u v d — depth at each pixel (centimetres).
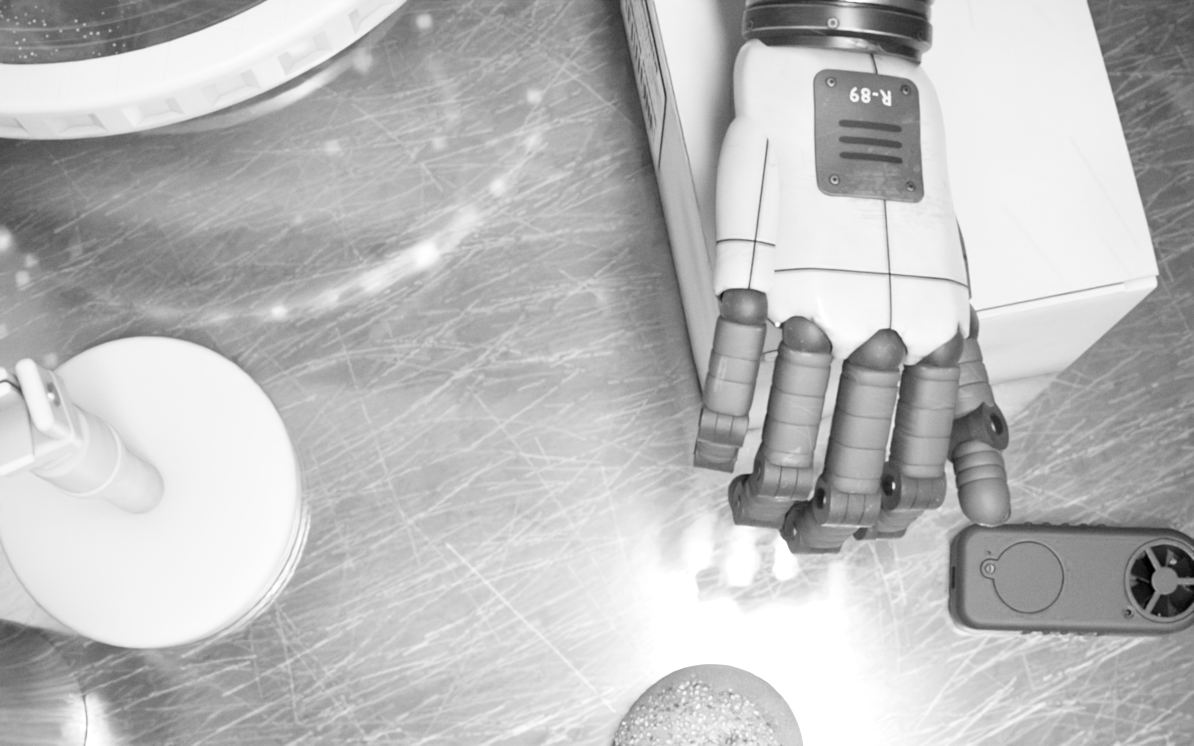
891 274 57.5
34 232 82.0
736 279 57.3
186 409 77.9
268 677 78.2
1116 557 76.6
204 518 77.1
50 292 81.5
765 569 78.7
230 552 76.9
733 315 57.4
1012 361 75.2
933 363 58.2
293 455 78.1
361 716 77.9
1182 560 77.2
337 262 81.5
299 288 81.3
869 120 58.5
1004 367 76.3
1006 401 79.8
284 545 77.3
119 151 82.6
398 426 80.1
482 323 80.8
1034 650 77.8
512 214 81.7
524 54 83.0
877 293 57.2
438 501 79.5
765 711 74.9
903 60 60.0
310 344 80.8
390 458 79.9
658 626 78.3
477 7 83.5
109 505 77.2
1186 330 80.2
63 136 68.0
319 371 80.6
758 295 57.4
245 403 78.1
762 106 59.2
